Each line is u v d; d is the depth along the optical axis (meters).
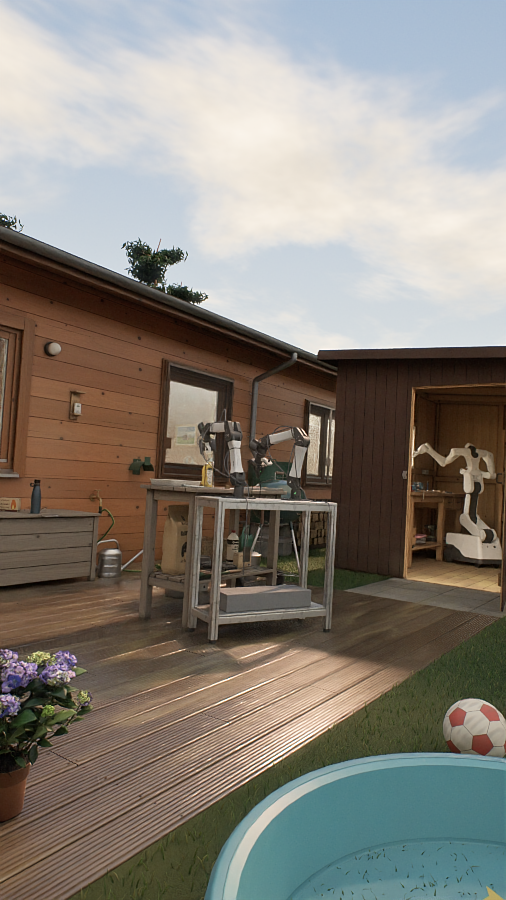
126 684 2.564
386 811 1.506
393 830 1.502
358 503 6.362
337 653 3.218
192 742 2.049
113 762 1.872
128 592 4.559
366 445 6.353
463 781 1.558
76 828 1.515
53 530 4.625
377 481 6.255
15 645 3.036
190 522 3.592
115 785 1.730
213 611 3.268
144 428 6.174
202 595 4.599
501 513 8.263
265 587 3.681
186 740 2.057
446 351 5.730
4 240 4.193
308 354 7.494
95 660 2.867
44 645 3.065
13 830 1.497
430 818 1.532
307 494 8.923
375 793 1.504
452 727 1.965
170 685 2.587
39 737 1.574
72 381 5.430
